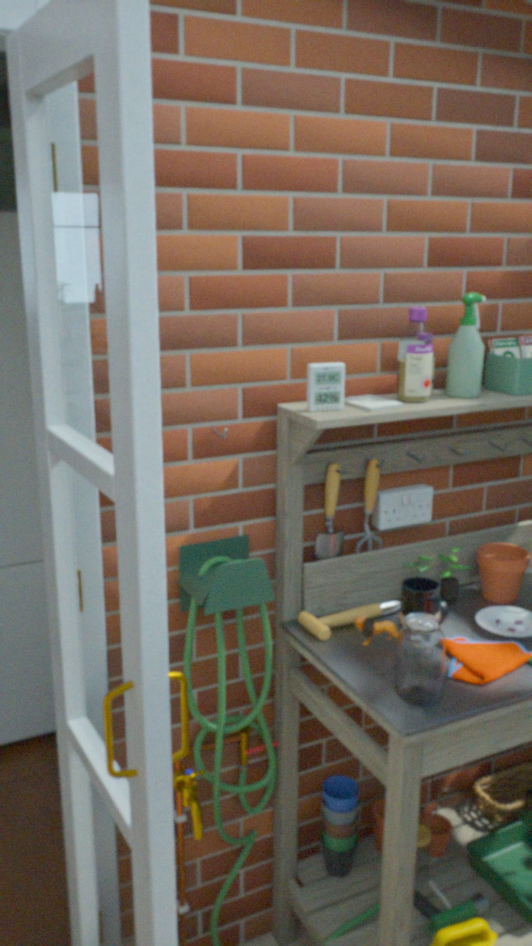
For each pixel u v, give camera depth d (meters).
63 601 1.531
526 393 1.853
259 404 1.725
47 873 2.318
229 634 1.835
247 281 1.644
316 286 1.716
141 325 1.025
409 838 1.521
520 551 1.966
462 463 2.017
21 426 2.599
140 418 1.054
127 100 0.951
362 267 1.755
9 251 2.455
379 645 1.728
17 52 1.283
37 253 1.357
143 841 1.251
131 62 0.943
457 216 1.830
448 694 1.546
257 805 1.953
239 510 1.767
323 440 1.819
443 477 1.999
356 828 2.024
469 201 1.840
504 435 2.020
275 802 1.995
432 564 1.968
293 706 1.905
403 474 1.943
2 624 2.733
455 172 1.799
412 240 1.793
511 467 2.092
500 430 2.010
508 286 1.943
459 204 1.824
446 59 1.720
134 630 1.154
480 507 2.079
